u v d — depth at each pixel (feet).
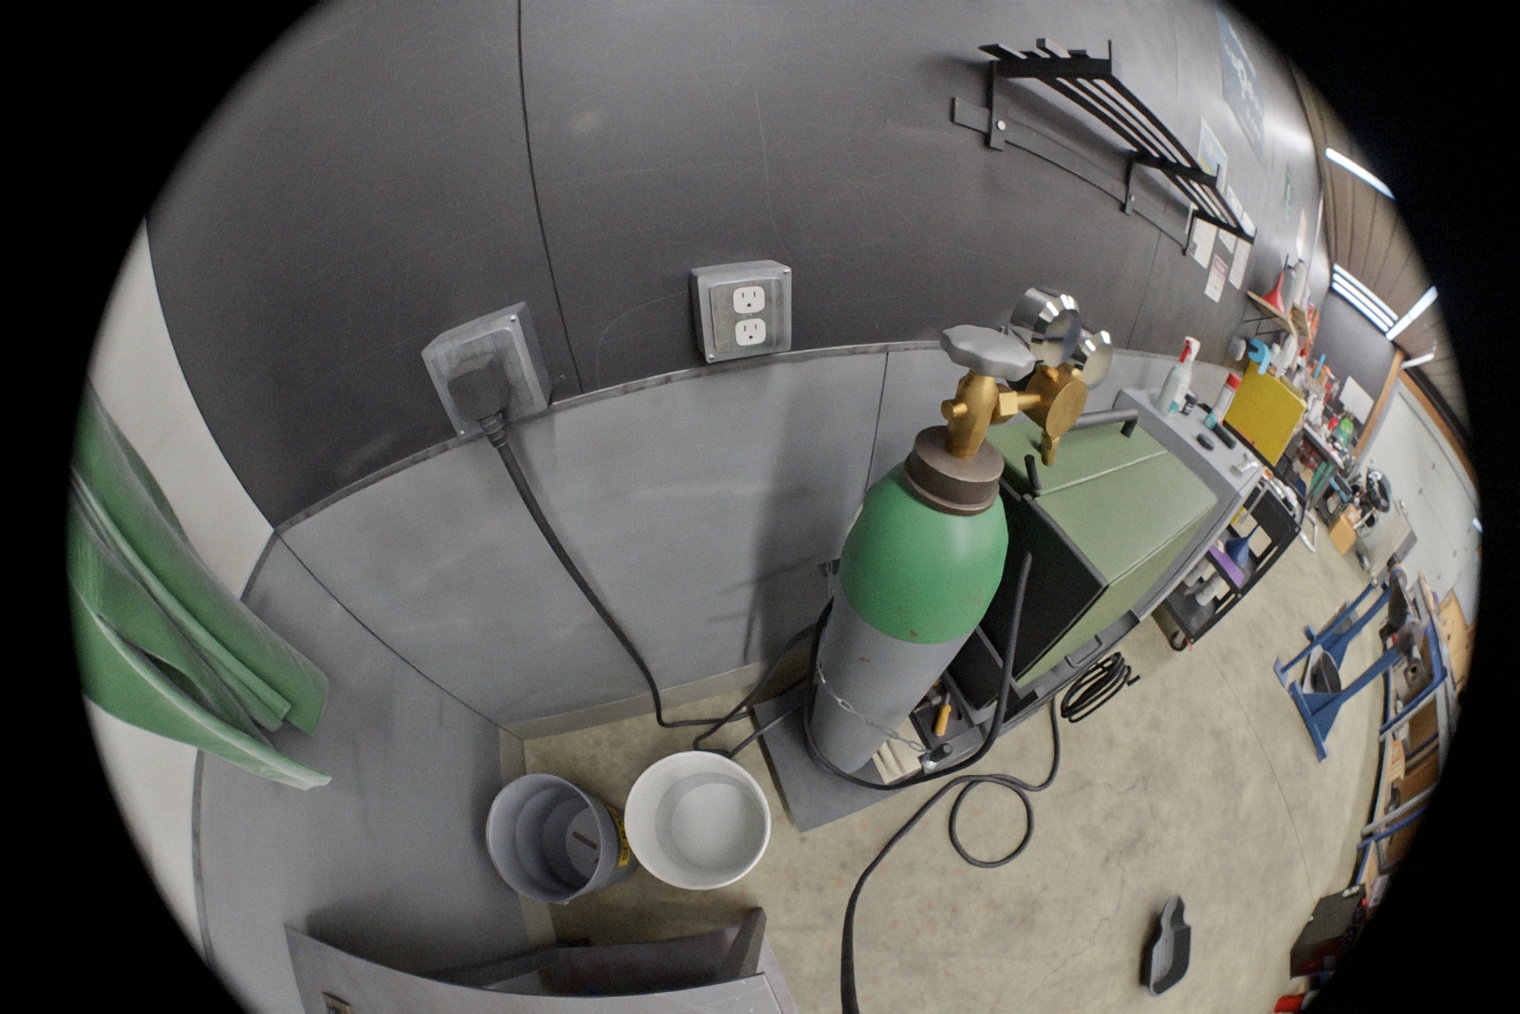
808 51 0.707
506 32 0.338
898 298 1.617
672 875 2.104
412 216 0.698
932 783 3.287
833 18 0.589
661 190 1.025
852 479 2.393
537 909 2.210
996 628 1.623
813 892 2.664
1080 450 1.536
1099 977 1.412
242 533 0.801
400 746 1.732
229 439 0.642
